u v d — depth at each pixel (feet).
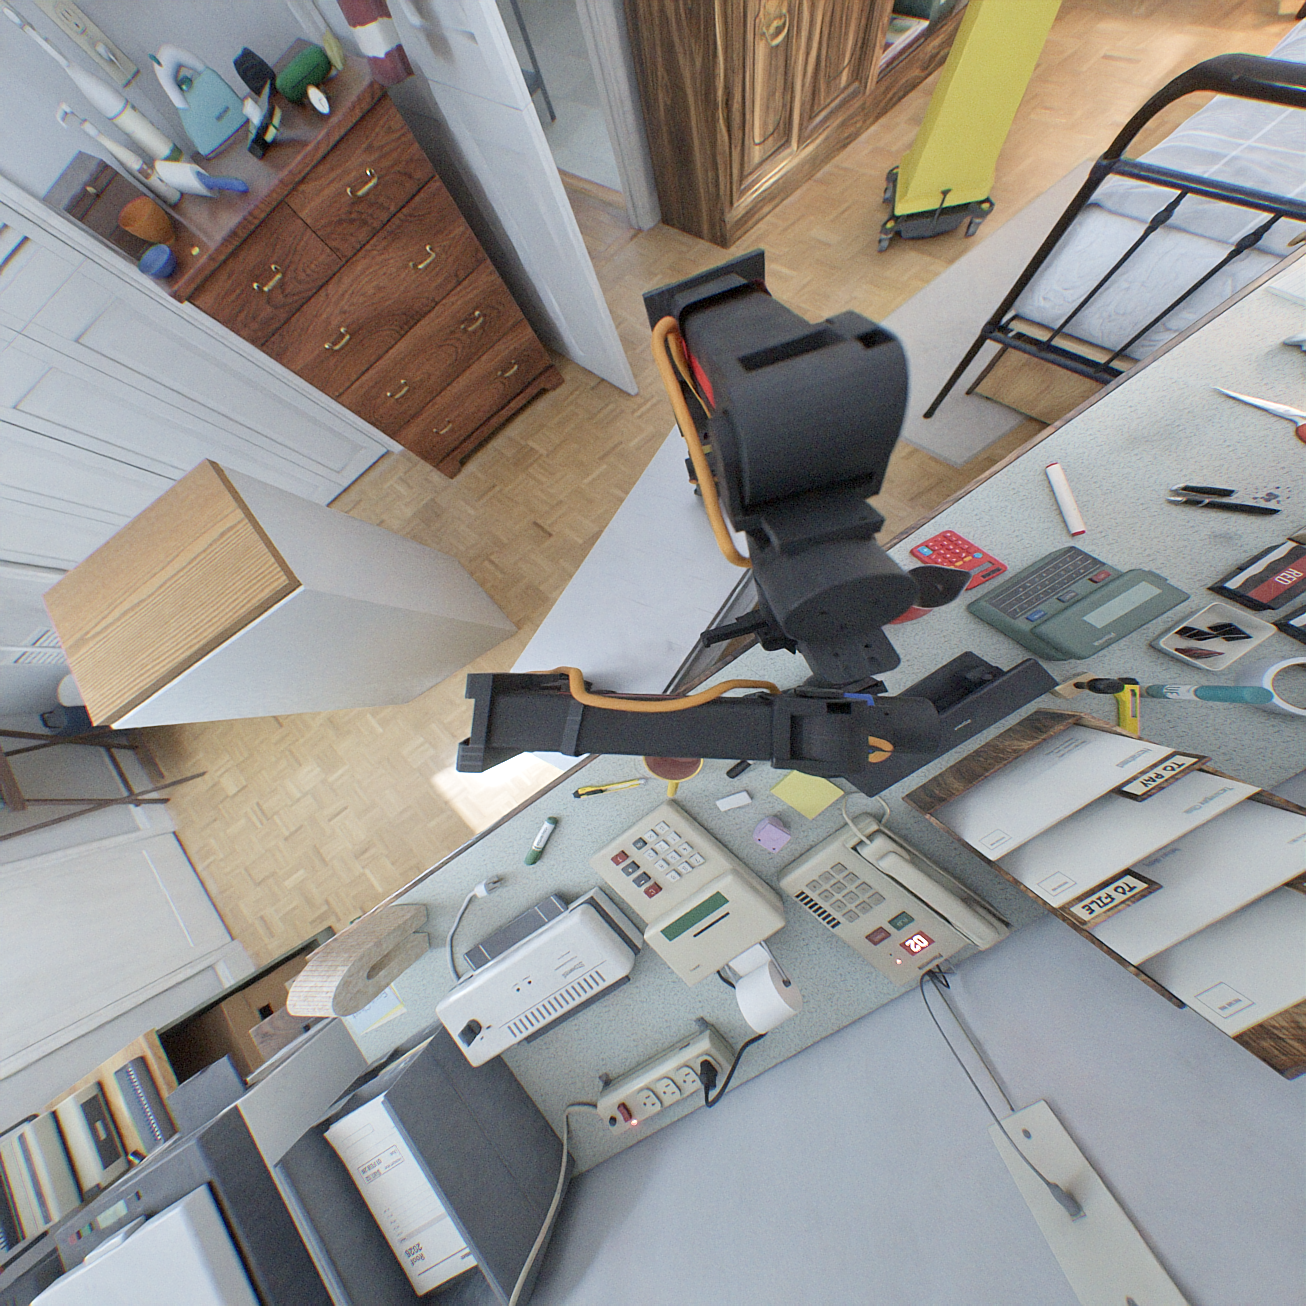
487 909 1.923
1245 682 1.343
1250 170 2.128
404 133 2.863
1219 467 1.470
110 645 2.809
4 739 5.547
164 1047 4.069
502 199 3.379
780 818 1.664
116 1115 3.370
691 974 1.477
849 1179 1.129
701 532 2.119
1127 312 2.585
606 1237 1.402
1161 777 1.062
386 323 3.705
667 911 1.616
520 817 1.949
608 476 4.968
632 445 4.947
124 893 5.072
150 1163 1.790
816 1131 1.287
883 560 0.453
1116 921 1.048
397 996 1.969
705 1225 1.248
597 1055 1.707
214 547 2.683
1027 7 2.887
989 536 1.623
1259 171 2.118
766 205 4.820
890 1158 1.114
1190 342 1.548
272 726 5.745
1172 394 1.538
